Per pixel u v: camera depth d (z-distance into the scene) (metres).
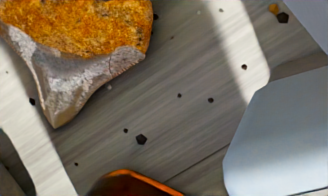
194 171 0.294
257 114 0.218
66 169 0.310
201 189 0.297
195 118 0.285
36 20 0.268
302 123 0.199
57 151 0.308
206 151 0.289
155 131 0.292
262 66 0.270
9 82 0.301
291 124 0.202
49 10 0.265
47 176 0.314
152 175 0.300
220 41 0.270
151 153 0.296
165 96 0.285
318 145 0.192
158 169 0.298
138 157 0.299
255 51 0.268
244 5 0.262
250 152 0.200
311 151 0.192
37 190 0.319
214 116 0.283
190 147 0.291
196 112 0.284
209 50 0.273
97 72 0.274
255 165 0.198
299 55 0.264
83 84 0.279
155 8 0.272
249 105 0.230
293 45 0.263
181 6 0.269
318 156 0.192
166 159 0.296
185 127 0.288
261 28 0.264
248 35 0.266
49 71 0.280
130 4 0.259
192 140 0.289
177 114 0.286
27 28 0.271
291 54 0.265
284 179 0.196
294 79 0.232
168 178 0.299
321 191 0.194
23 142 0.311
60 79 0.279
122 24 0.260
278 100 0.221
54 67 0.278
